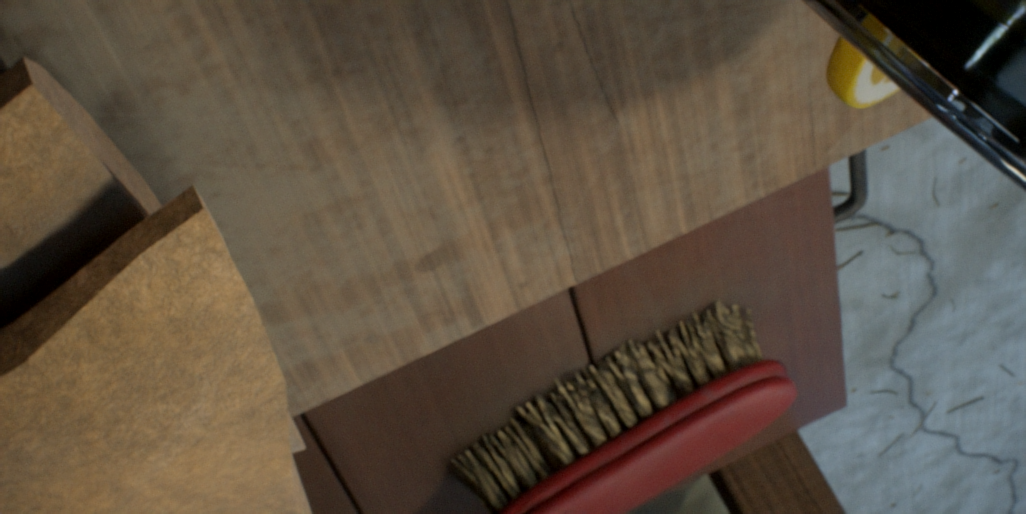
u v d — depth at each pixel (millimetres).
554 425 1176
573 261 383
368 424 1134
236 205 329
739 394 1153
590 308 1135
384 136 331
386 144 333
